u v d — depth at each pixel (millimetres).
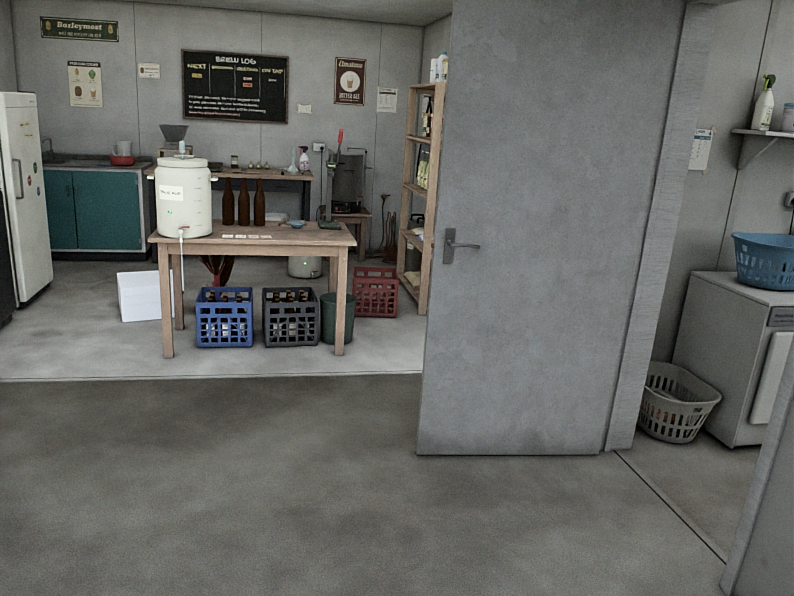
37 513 2214
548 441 2826
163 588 1919
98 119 5792
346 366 3705
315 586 1977
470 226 2475
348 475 2602
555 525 2358
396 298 4572
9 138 3935
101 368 3446
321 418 3066
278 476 2560
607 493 2585
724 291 3022
